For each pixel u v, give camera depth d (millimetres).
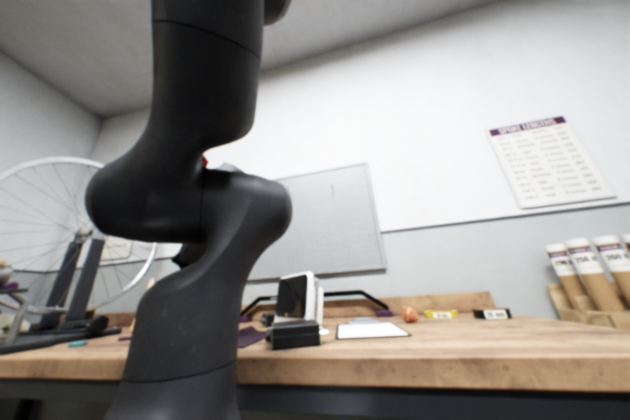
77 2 1196
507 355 296
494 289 824
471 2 1302
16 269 1335
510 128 1010
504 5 1279
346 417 802
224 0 190
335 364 339
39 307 734
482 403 309
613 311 600
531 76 1084
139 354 199
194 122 219
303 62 1547
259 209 282
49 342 616
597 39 1066
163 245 1290
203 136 228
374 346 389
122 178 231
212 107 218
